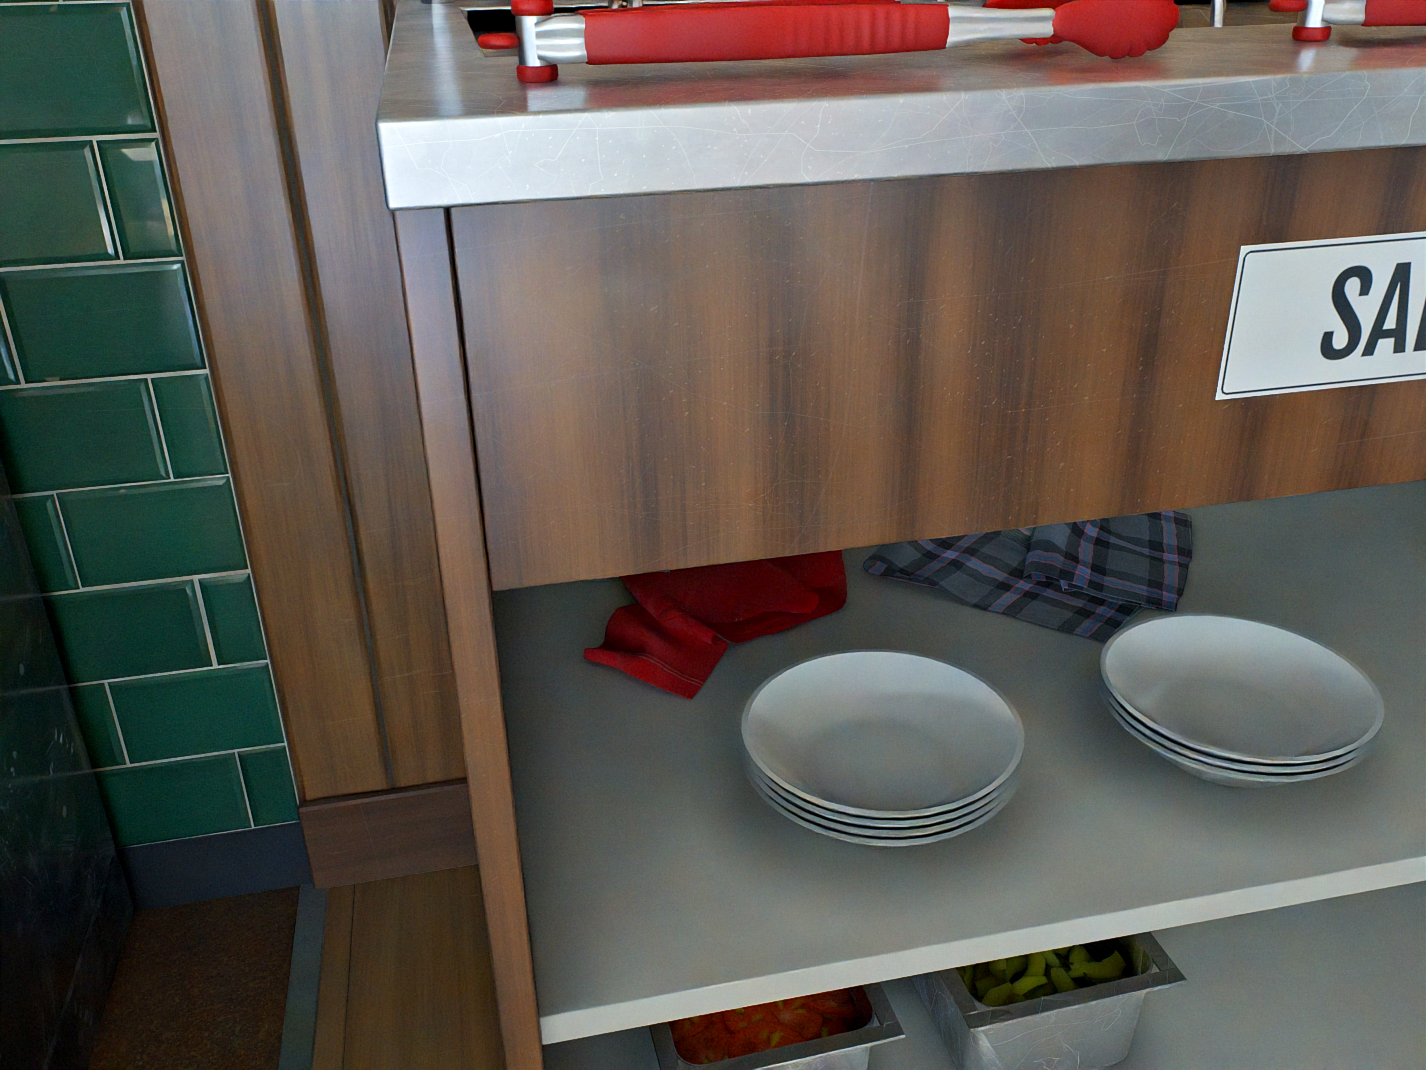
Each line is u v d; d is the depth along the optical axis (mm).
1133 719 808
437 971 1233
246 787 1283
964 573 1063
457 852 1355
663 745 862
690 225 479
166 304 1062
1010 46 568
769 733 797
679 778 829
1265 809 790
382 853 1334
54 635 1167
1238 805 794
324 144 1036
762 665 950
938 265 508
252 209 1045
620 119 418
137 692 1210
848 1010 941
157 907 1319
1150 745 795
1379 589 1038
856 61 525
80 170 1005
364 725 1280
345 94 1023
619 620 988
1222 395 565
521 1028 638
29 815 1028
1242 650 893
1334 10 554
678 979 673
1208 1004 1029
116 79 983
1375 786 809
